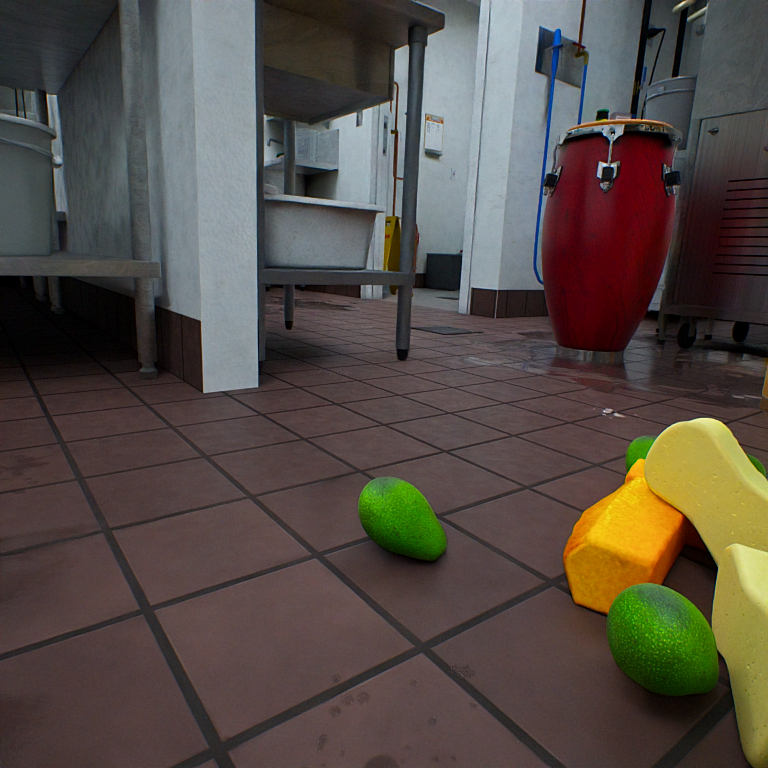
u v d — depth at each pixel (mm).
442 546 531
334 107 1731
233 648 412
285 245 1397
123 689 370
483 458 834
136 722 344
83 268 1099
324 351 1700
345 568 524
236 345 1165
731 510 499
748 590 379
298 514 629
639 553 452
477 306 3033
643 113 3359
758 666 334
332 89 1544
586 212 1669
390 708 364
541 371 1533
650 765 330
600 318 1750
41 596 463
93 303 2013
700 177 1923
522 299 3039
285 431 920
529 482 750
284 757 325
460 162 5675
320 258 1468
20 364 1335
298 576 508
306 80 1474
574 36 2865
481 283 2998
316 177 4241
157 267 1181
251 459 789
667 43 3358
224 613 452
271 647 415
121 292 1653
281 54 1350
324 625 442
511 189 2820
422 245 5601
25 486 670
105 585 482
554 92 2862
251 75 1071
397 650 418
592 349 1814
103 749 325
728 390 1392
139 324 1201
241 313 1157
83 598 463
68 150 2131
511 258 2925
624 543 463
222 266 1113
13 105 3445
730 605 409
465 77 5490
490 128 2841
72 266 1088
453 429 971
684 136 2059
